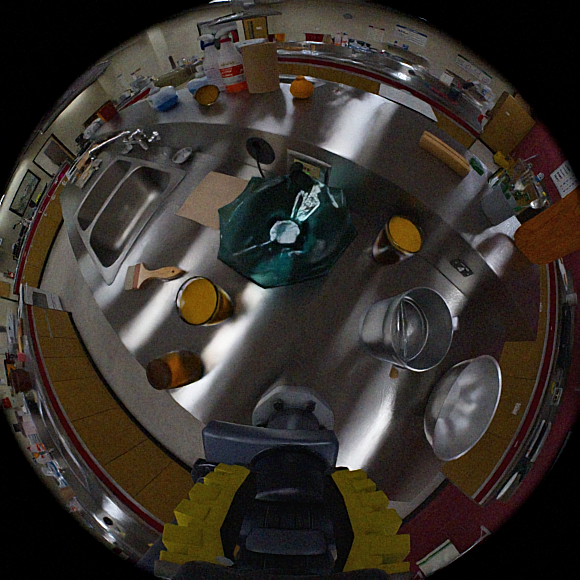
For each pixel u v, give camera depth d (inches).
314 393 13.41
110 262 19.78
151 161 19.64
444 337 9.84
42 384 16.10
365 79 37.07
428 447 12.84
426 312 11.89
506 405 25.63
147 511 15.29
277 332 15.31
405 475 12.37
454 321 9.72
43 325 29.13
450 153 10.26
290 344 15.14
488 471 15.56
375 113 12.74
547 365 14.74
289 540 2.35
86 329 52.51
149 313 15.84
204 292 11.55
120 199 21.11
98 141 23.36
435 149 10.86
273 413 12.44
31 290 29.92
